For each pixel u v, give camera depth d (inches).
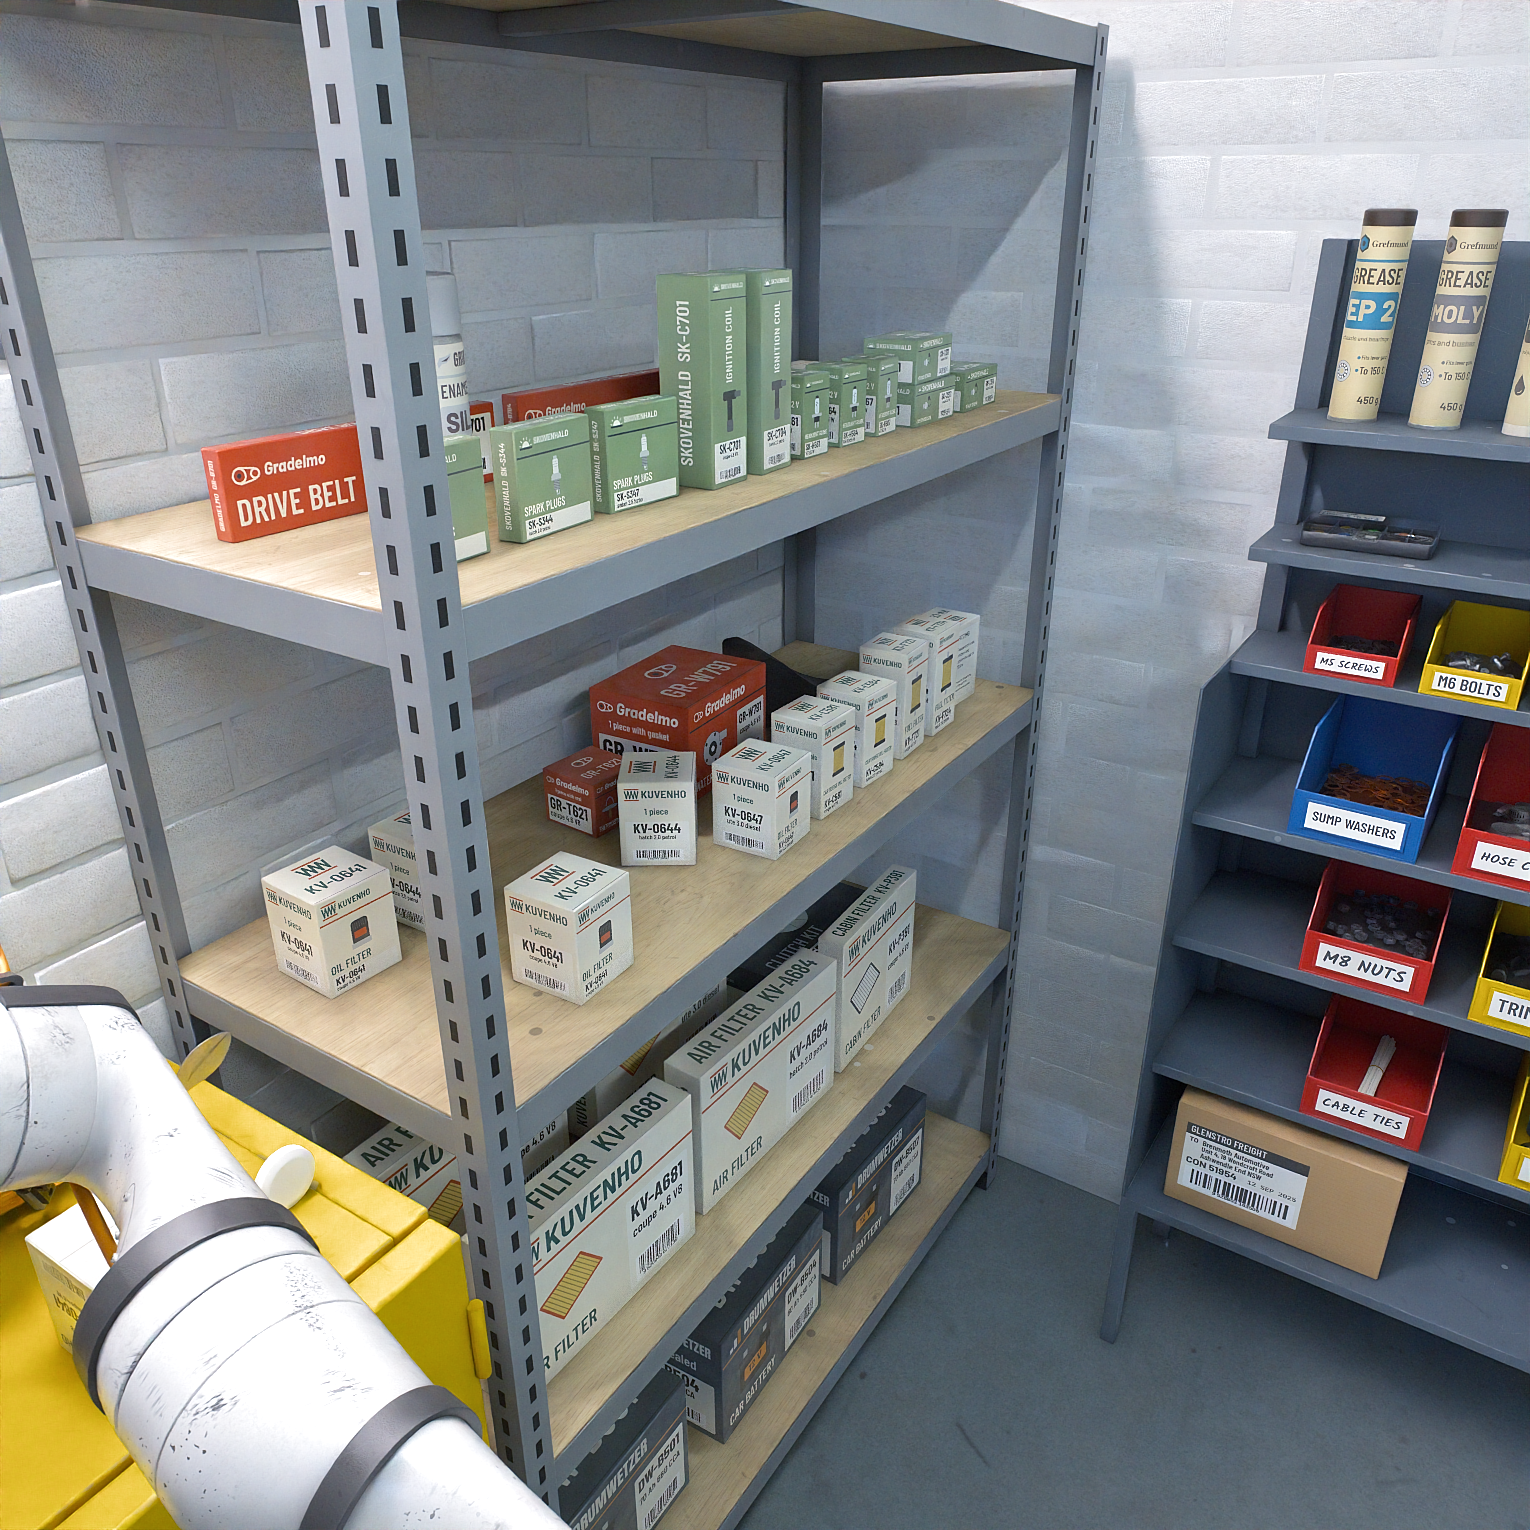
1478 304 55.23
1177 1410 74.63
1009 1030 86.41
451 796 35.27
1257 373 65.23
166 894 48.50
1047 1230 87.55
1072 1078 87.99
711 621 76.06
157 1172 21.24
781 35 60.11
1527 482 60.04
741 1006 61.79
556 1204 49.77
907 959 75.71
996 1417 74.24
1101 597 74.28
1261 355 64.81
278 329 47.21
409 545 31.98
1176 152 63.66
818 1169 64.02
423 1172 53.53
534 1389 46.08
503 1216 41.98
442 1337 40.07
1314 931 63.96
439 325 39.50
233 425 46.61
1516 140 55.98
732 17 47.11
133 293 42.40
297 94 45.68
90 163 40.25
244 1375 17.36
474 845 36.54
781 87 69.83
